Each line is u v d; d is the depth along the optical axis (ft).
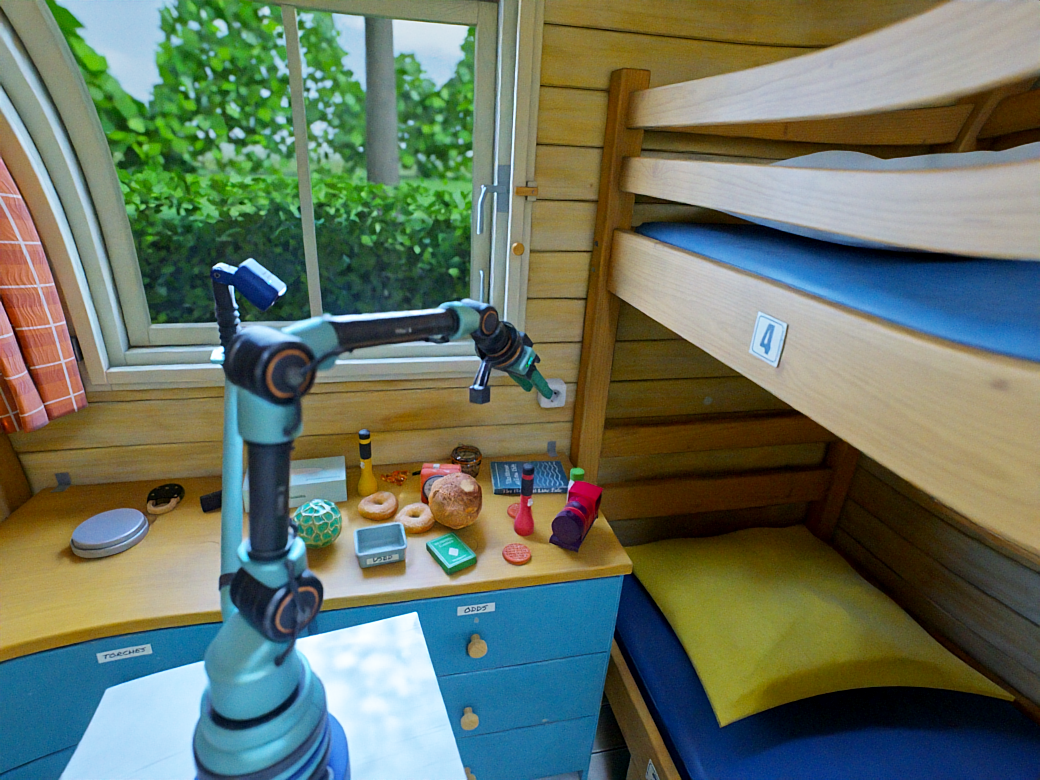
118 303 3.915
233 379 1.640
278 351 1.577
